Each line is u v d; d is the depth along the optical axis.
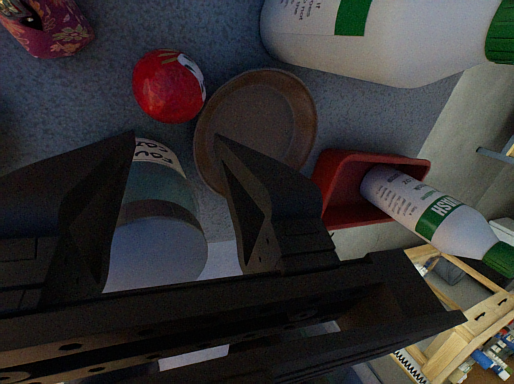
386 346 0.067
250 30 0.228
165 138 0.241
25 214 0.059
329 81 0.294
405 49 0.120
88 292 0.082
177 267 0.150
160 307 0.057
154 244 0.134
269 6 0.208
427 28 0.111
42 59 0.176
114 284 0.135
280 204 0.079
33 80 0.179
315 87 0.290
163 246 0.138
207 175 0.262
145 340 0.072
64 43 0.152
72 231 0.093
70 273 0.068
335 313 0.089
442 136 1.917
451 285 2.916
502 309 2.054
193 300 0.060
